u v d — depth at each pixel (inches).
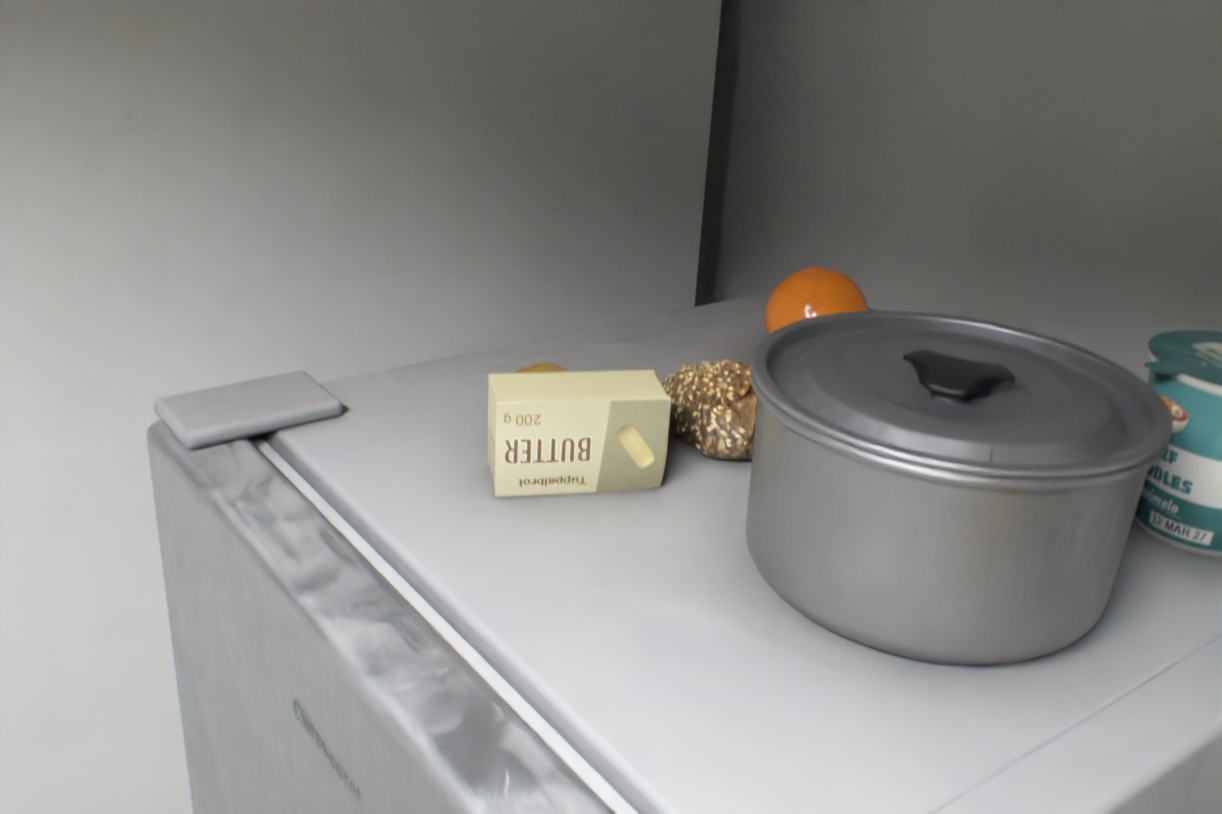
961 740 19.56
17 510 35.64
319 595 22.51
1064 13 38.59
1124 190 38.20
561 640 21.49
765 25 49.53
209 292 36.74
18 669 37.55
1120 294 39.07
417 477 26.96
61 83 32.02
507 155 41.46
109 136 33.27
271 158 36.34
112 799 41.48
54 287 33.89
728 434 28.17
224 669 27.52
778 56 49.30
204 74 34.21
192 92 34.19
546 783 18.18
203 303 36.75
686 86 45.16
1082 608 21.25
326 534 24.57
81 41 31.94
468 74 39.36
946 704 20.42
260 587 23.71
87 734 39.92
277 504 25.61
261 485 26.35
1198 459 24.82
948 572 20.18
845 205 48.03
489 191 41.56
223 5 33.81
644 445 26.37
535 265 43.98
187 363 37.17
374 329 40.82
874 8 44.76
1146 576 24.77
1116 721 20.25
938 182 44.06
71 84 32.18
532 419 25.55
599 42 42.02
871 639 21.27
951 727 19.85
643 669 20.84
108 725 40.28
